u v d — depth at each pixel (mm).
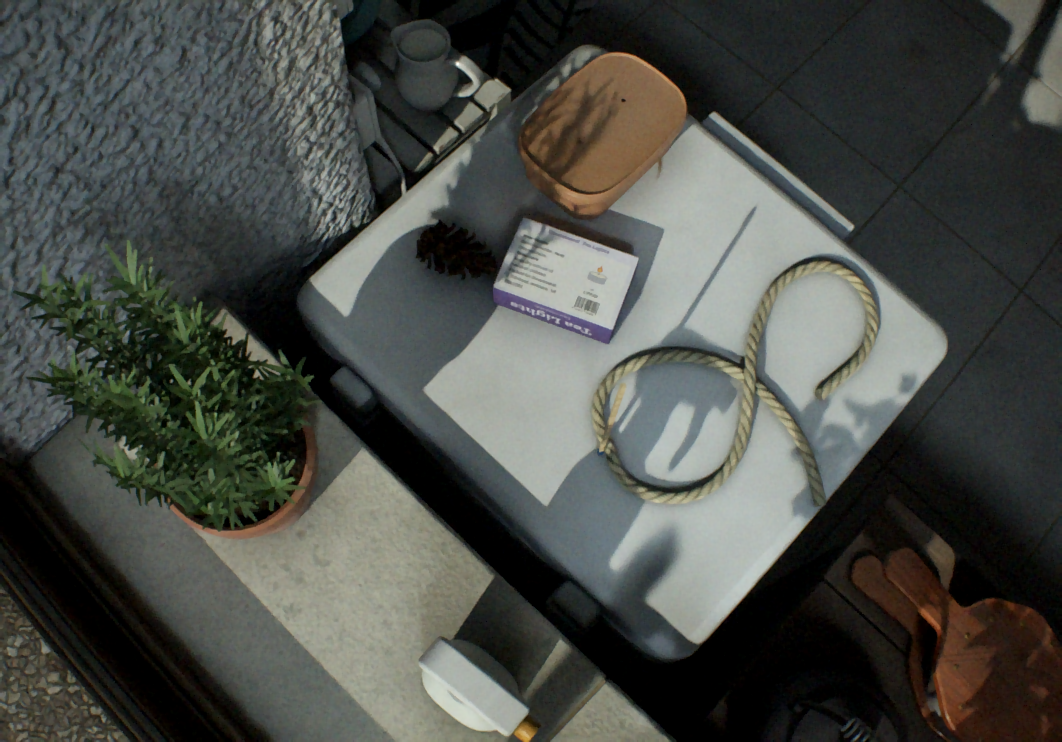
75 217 753
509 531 1052
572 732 856
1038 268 2033
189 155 813
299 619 884
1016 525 1849
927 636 994
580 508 978
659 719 1353
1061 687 947
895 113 2146
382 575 898
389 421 1135
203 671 866
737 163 1106
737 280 1060
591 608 965
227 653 872
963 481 1876
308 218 1045
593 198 1018
